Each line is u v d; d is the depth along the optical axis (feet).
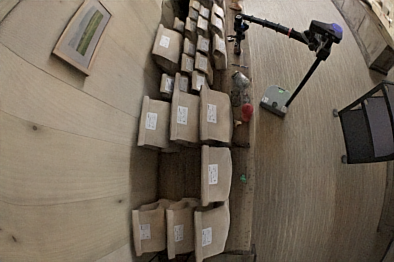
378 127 3.353
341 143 5.511
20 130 0.873
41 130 1.213
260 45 6.943
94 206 2.023
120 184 2.712
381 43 3.400
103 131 2.325
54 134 1.419
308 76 3.530
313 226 5.207
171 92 3.719
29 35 0.581
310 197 5.468
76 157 1.780
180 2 4.251
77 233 1.570
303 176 5.677
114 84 2.505
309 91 6.146
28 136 1.009
